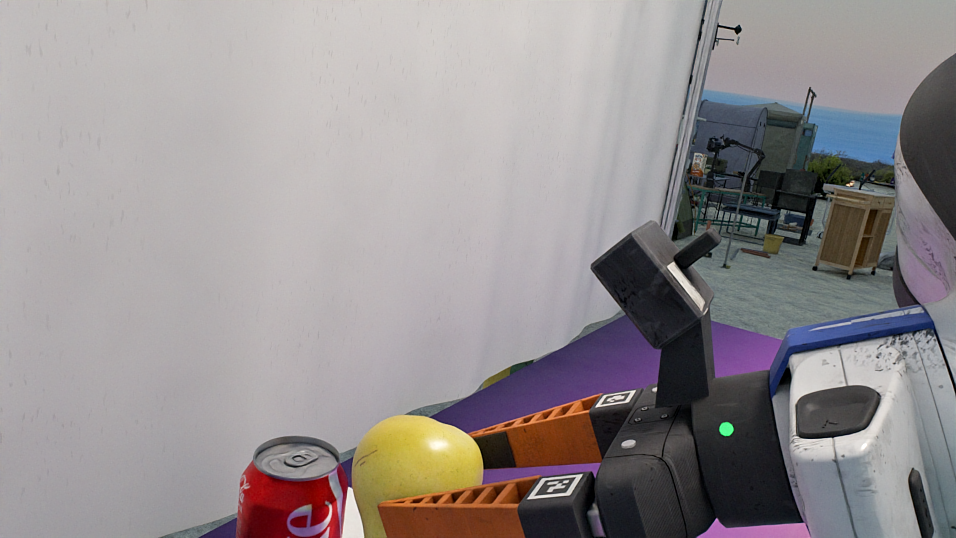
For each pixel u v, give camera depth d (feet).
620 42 3.216
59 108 1.235
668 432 0.884
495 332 2.897
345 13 1.738
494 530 0.882
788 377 0.854
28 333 1.292
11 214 1.213
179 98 1.410
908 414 0.705
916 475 0.672
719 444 0.851
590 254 3.586
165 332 1.528
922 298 1.049
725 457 0.845
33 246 1.260
